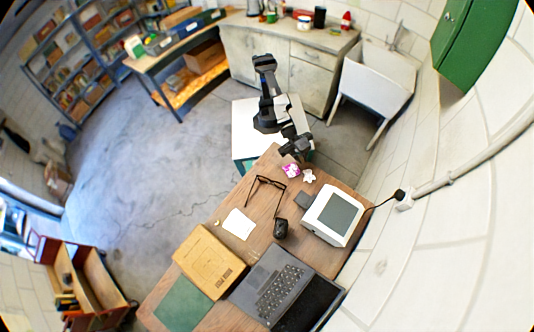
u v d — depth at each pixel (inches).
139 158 71.57
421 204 15.53
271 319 21.95
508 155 4.74
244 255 27.14
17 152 31.83
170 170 67.83
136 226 58.24
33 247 43.21
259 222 29.33
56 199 57.87
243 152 39.87
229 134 73.29
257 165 33.74
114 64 95.67
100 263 44.34
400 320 7.90
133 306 41.42
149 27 96.08
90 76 78.88
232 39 60.41
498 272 2.79
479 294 3.30
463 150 11.10
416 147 24.49
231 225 29.19
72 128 87.91
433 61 14.04
